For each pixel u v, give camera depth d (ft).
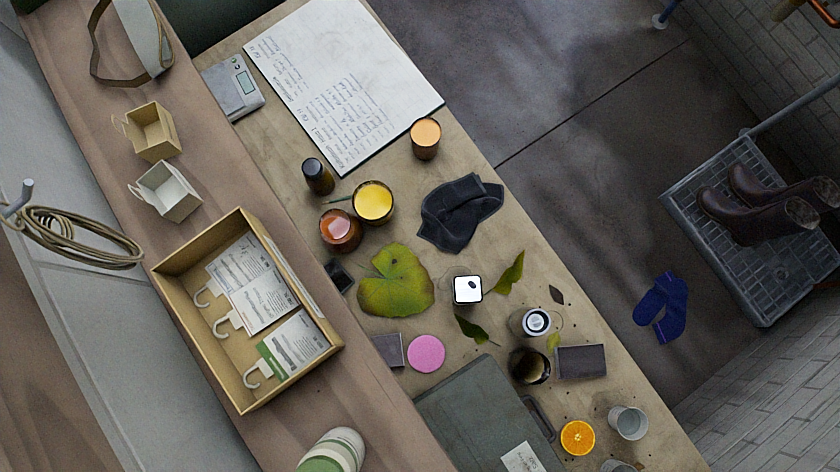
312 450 1.610
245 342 2.054
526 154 6.816
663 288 6.428
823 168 6.383
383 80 3.929
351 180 3.825
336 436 1.792
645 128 6.883
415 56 7.087
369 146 3.833
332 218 3.492
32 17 2.357
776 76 6.232
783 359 5.400
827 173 6.368
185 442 1.806
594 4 7.241
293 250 2.134
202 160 2.209
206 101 2.261
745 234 6.087
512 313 3.400
